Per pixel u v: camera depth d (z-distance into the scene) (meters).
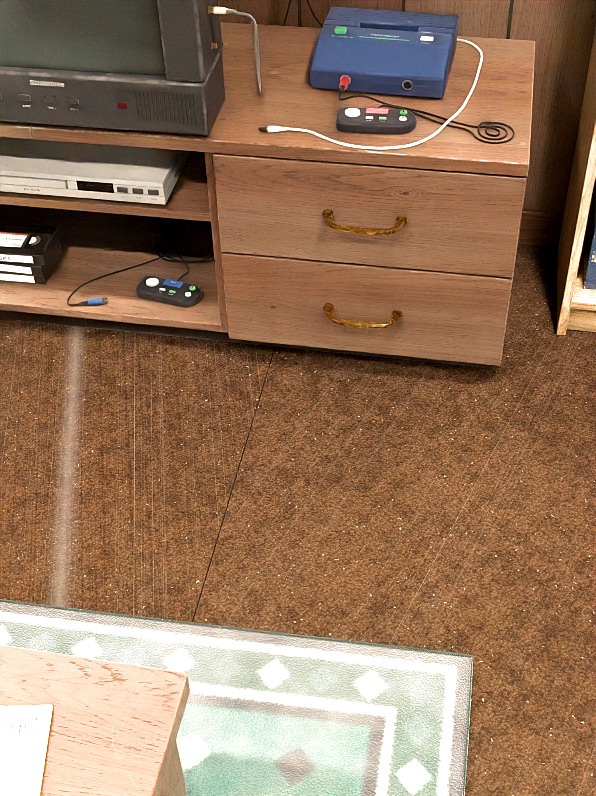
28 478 1.946
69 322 2.249
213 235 1.977
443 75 1.870
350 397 2.081
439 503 1.882
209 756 1.542
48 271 2.237
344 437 2.004
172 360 2.170
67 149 2.028
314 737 1.559
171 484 1.929
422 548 1.812
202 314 2.150
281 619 1.715
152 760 1.065
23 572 1.794
